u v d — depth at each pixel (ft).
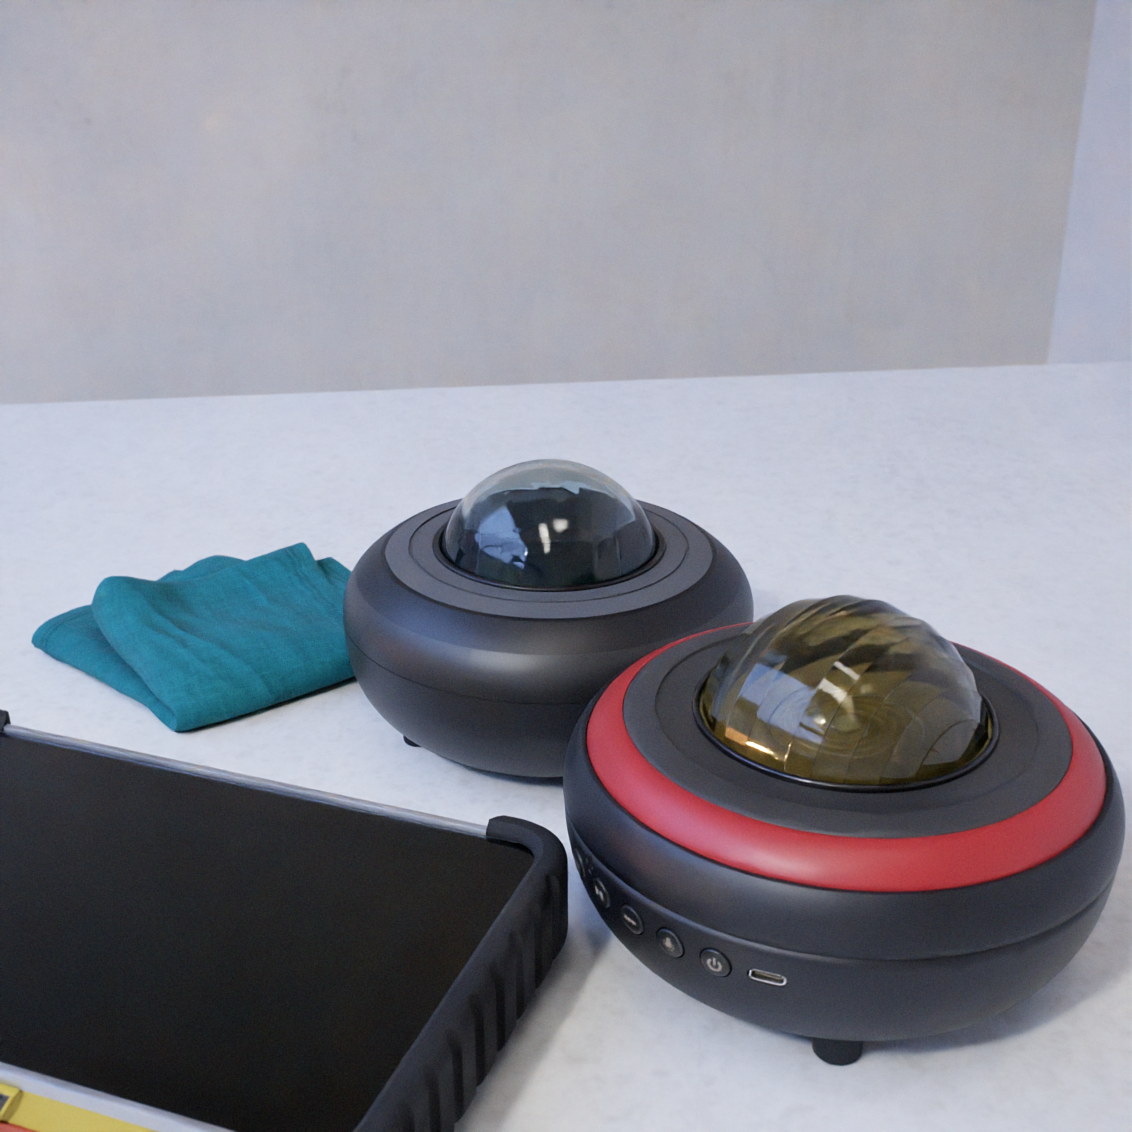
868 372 3.270
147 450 2.804
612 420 2.975
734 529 2.491
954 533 2.482
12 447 2.813
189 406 3.033
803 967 1.260
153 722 1.918
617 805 1.354
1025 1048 1.400
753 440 2.878
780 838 1.269
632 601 1.702
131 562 2.356
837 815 1.283
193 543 2.423
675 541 1.846
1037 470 2.745
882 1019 1.282
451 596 1.710
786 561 2.377
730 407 3.052
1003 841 1.273
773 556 2.394
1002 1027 1.425
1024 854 1.275
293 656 1.950
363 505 2.572
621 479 2.690
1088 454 2.822
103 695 1.980
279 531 2.469
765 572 2.340
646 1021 1.429
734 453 2.813
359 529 2.479
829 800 1.309
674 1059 1.384
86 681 2.013
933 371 3.280
